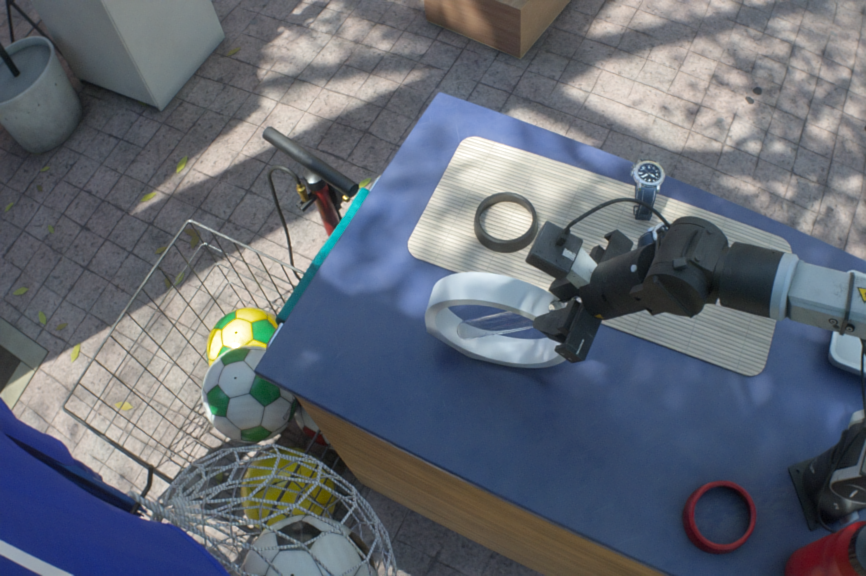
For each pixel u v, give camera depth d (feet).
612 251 2.597
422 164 3.787
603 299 2.406
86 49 7.048
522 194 3.652
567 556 3.918
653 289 2.153
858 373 3.085
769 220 3.508
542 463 3.078
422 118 3.921
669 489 2.984
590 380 3.222
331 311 3.457
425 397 3.242
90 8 6.260
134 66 6.868
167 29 7.043
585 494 3.006
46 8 6.665
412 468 3.822
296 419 5.414
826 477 2.700
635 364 3.238
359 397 3.263
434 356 3.324
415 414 3.212
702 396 3.149
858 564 2.163
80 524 0.821
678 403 3.144
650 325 3.302
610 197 3.611
